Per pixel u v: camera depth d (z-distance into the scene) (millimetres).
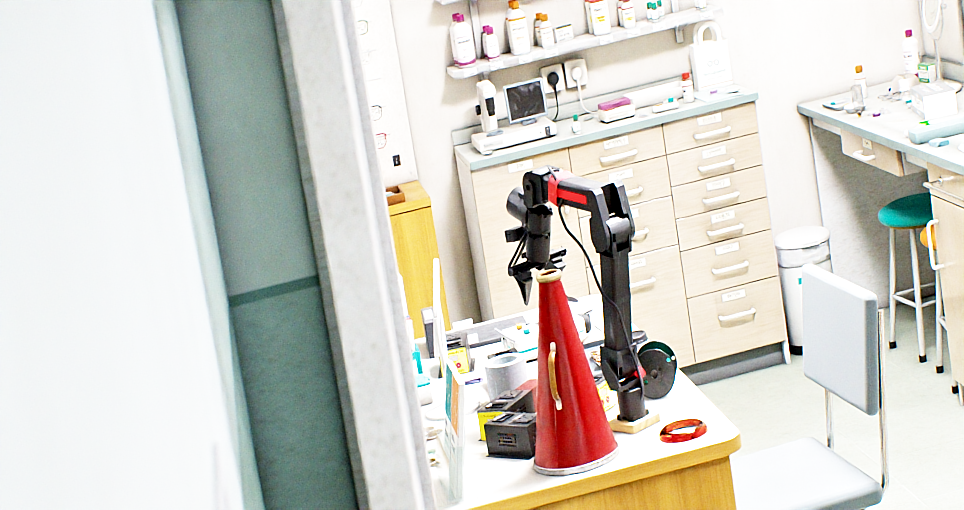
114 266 686
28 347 409
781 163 7785
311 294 2514
